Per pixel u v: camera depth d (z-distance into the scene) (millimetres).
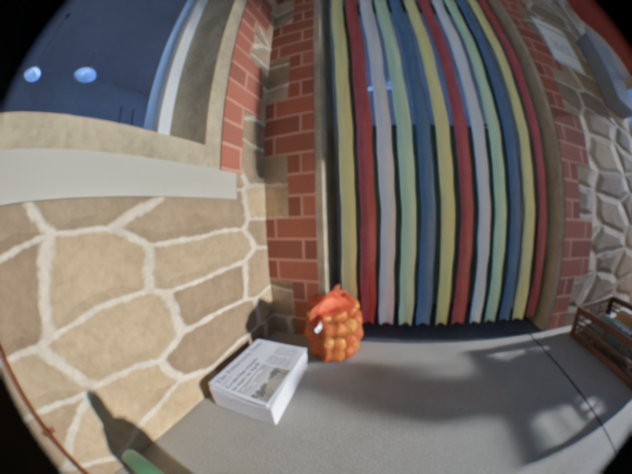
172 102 578
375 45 763
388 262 882
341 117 850
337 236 1082
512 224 725
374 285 893
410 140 785
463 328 868
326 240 898
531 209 683
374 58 778
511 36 534
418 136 773
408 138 791
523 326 746
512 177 699
